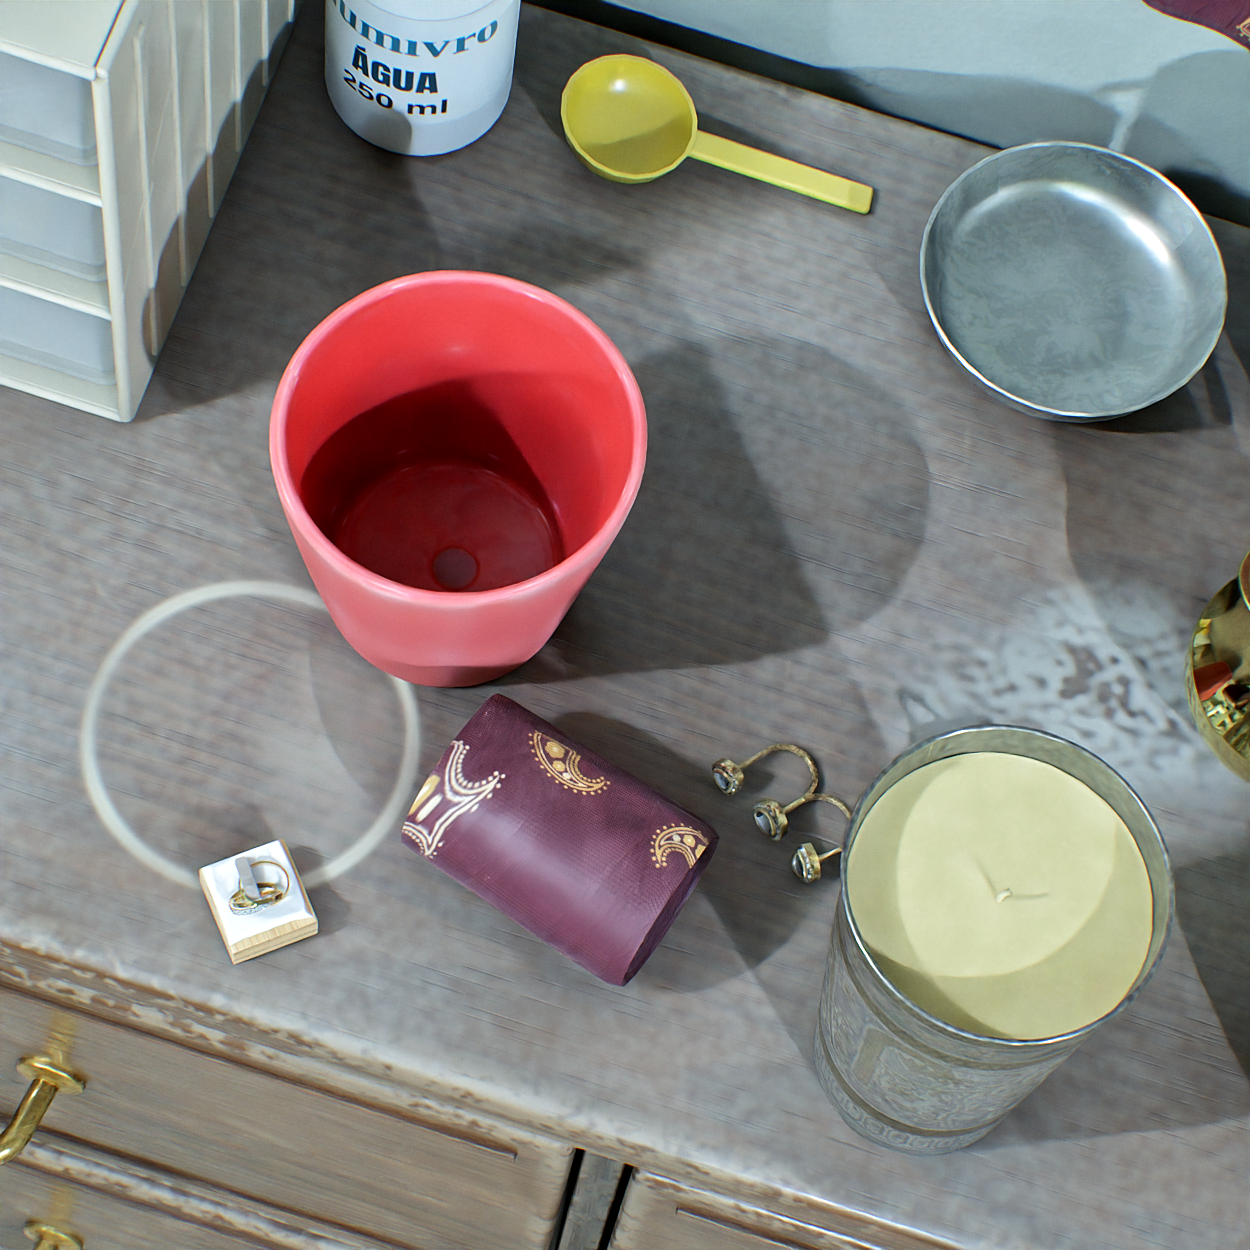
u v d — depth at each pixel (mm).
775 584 1121
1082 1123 1059
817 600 1120
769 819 1078
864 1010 956
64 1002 1107
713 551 1124
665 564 1120
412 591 1003
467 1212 1179
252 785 1078
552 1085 1049
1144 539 1139
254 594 1103
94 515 1109
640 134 1179
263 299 1145
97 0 954
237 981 1053
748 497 1133
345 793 1080
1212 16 989
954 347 1127
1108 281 1169
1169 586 1133
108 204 1002
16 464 1114
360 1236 1241
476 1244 1210
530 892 1033
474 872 1039
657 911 1025
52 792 1071
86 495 1112
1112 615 1127
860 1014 962
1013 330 1158
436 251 1158
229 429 1126
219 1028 1062
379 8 1100
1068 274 1168
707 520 1128
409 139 1160
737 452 1139
